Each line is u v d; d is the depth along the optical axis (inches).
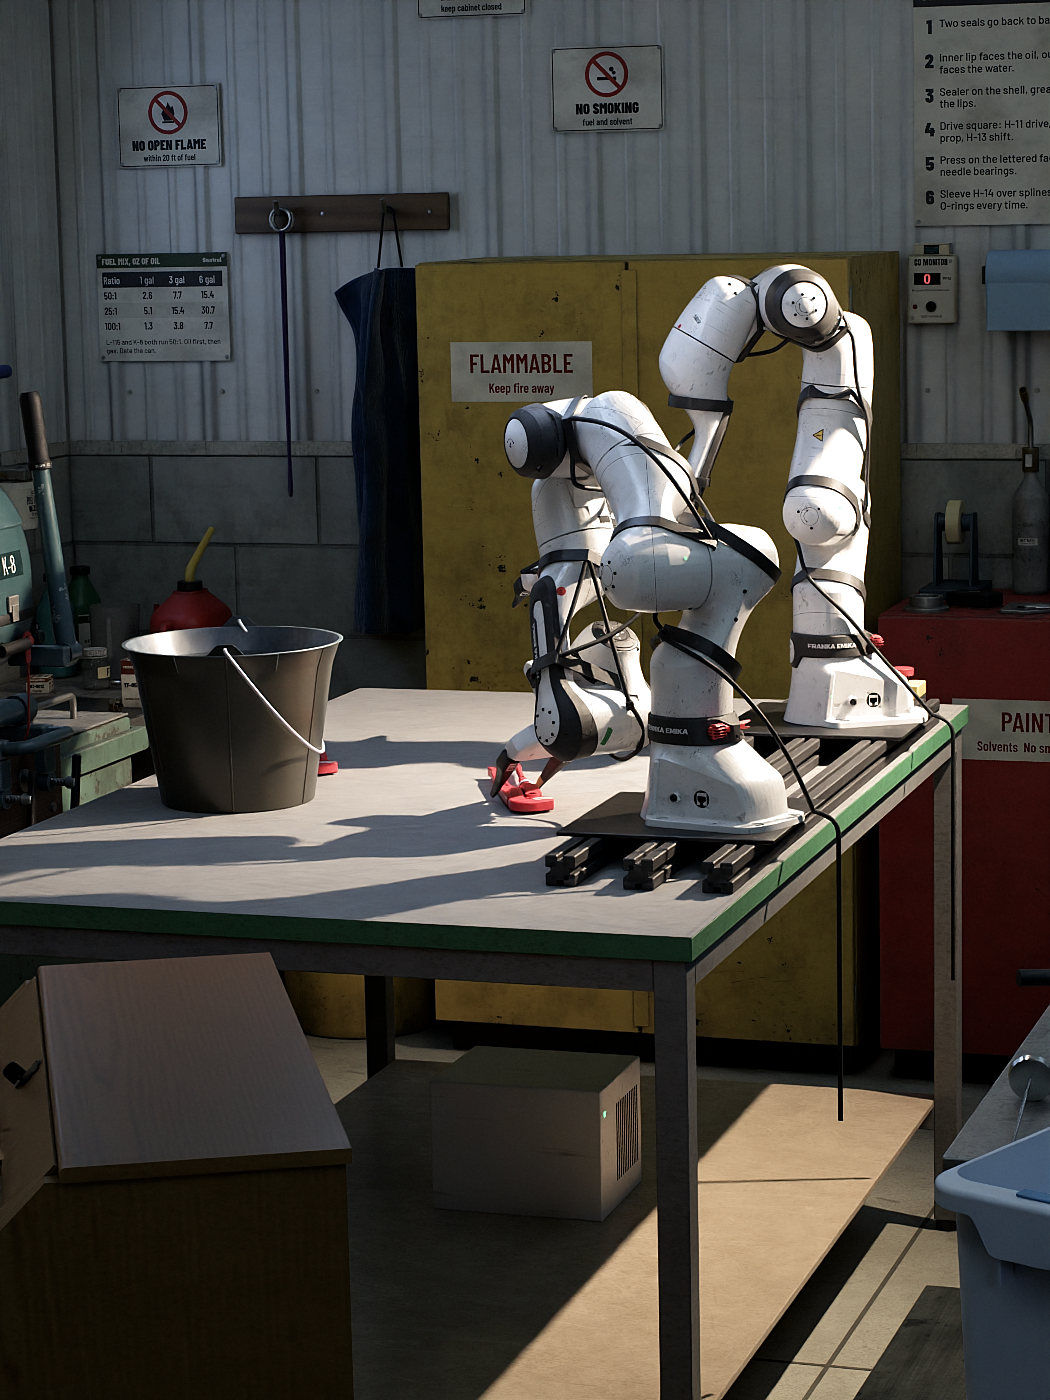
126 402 292.00
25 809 204.25
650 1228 195.76
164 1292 113.42
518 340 259.34
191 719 184.91
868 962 263.27
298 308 285.00
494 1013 268.97
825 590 199.64
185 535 291.85
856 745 194.66
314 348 285.39
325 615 288.69
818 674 200.24
